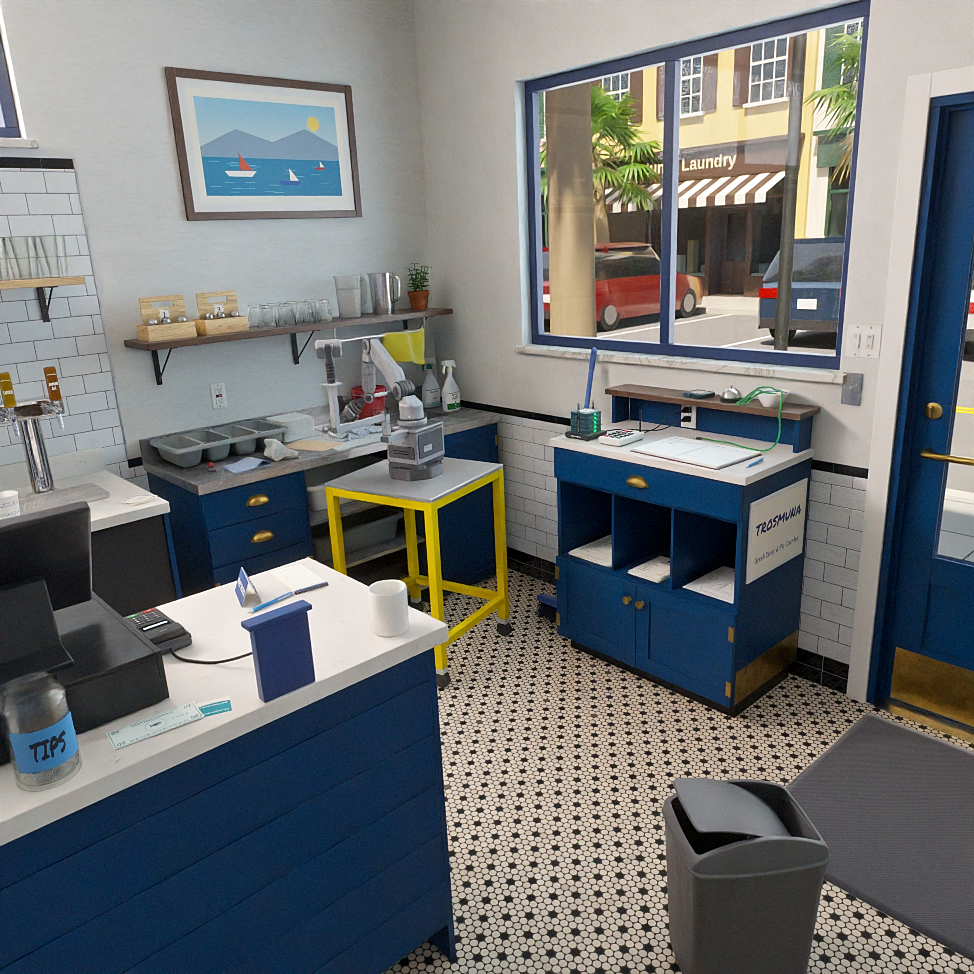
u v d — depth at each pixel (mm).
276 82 3611
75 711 1423
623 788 2676
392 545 3925
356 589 1994
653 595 3093
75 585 1605
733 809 1872
